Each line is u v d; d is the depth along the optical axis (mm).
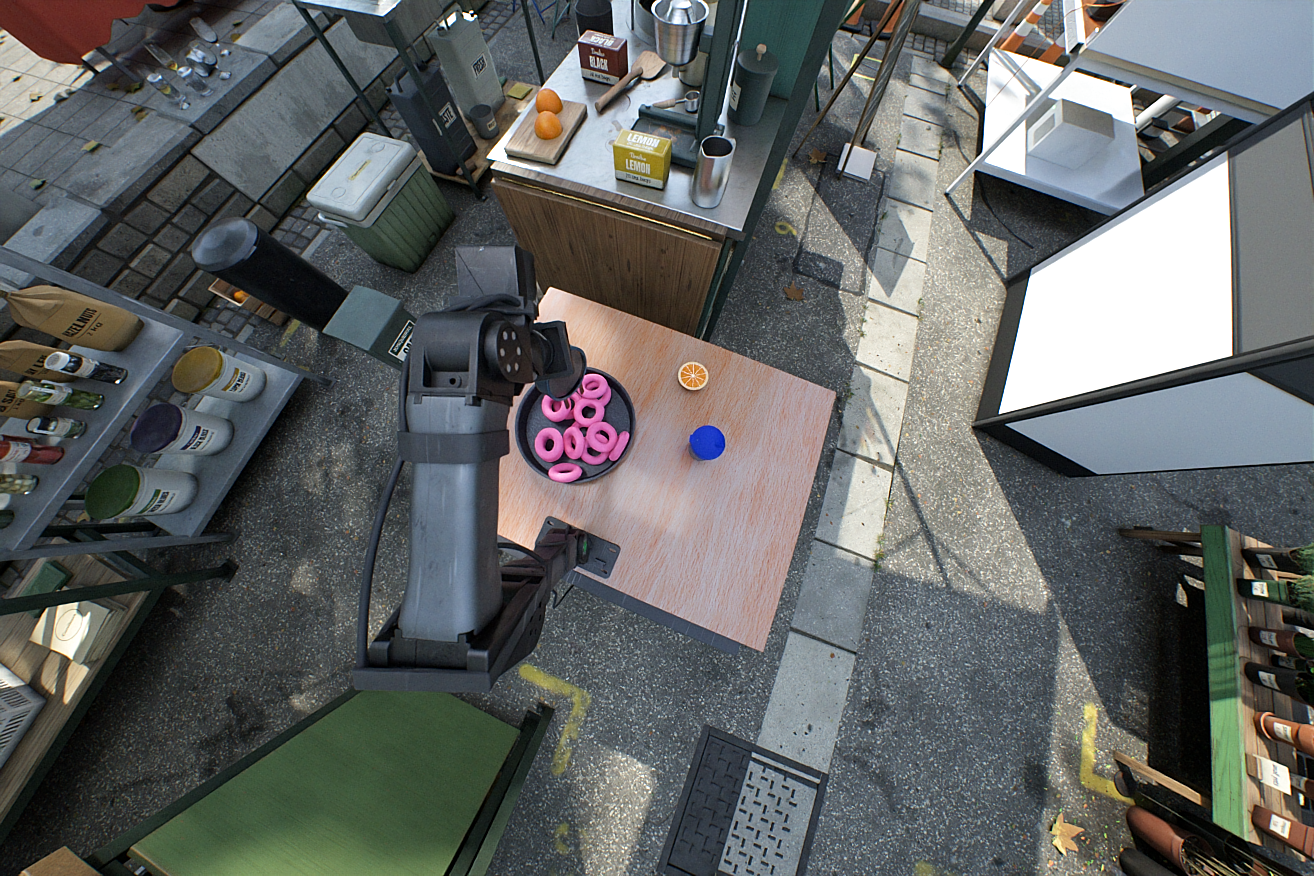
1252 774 870
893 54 1489
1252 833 839
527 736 1100
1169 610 1272
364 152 1419
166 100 1435
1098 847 1060
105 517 1041
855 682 1220
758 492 665
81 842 1058
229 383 1249
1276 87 1079
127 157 1334
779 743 1168
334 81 1820
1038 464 1448
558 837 1089
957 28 2277
